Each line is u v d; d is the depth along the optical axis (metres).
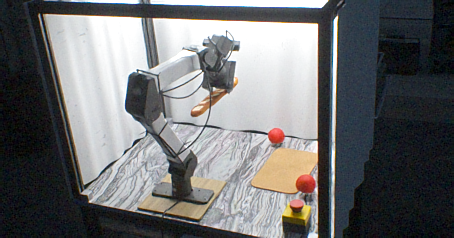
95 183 1.863
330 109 1.271
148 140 2.124
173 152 1.580
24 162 3.791
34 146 3.841
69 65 1.707
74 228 3.034
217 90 1.839
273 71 1.960
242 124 2.122
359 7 1.410
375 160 3.424
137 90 1.514
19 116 3.694
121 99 1.990
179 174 1.700
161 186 1.773
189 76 2.134
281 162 1.878
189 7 1.301
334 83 1.885
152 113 1.495
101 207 1.745
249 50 1.973
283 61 1.927
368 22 1.530
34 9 1.496
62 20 1.658
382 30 5.776
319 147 1.321
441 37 4.931
